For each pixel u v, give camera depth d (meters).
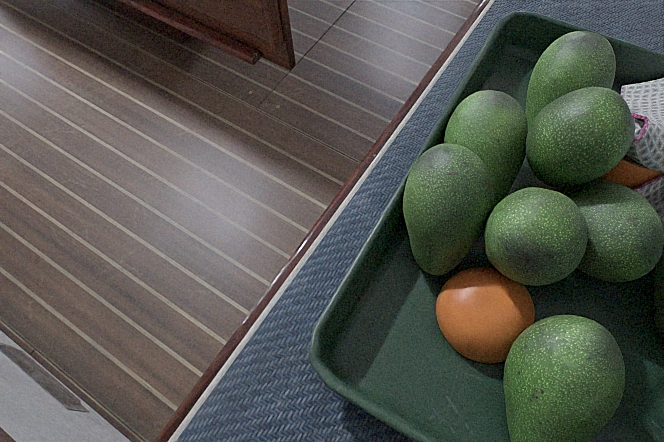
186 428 0.321
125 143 1.011
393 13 1.172
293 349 0.340
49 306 0.845
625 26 0.480
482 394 0.319
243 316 0.823
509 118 0.341
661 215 0.335
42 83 1.103
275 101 1.051
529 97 0.393
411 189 0.320
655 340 0.331
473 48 0.474
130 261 0.880
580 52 0.358
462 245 0.319
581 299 0.347
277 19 0.782
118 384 0.777
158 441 0.383
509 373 0.286
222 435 0.315
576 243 0.270
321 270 0.368
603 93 0.293
